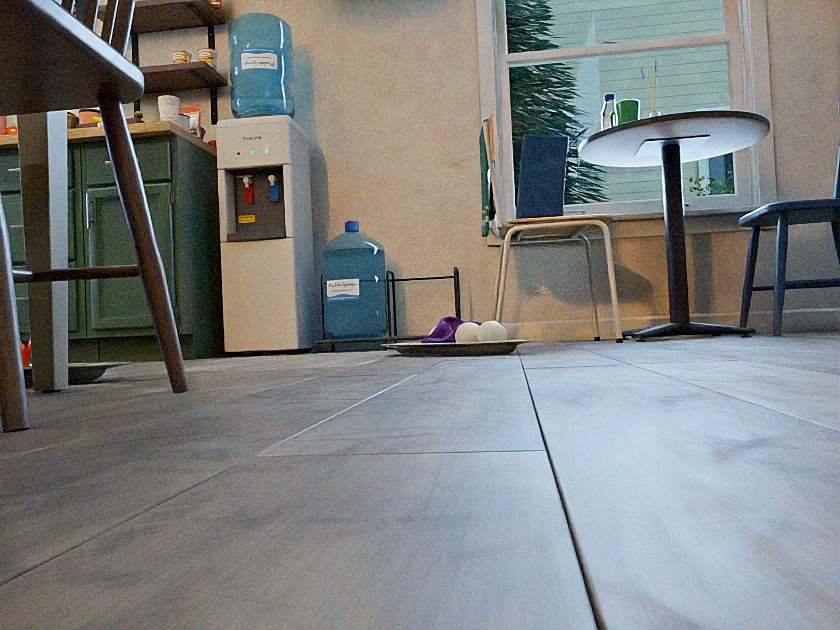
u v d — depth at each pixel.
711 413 0.534
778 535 0.232
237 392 0.953
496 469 0.360
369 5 3.136
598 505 0.280
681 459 0.364
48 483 0.376
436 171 3.083
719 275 2.918
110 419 0.683
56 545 0.258
